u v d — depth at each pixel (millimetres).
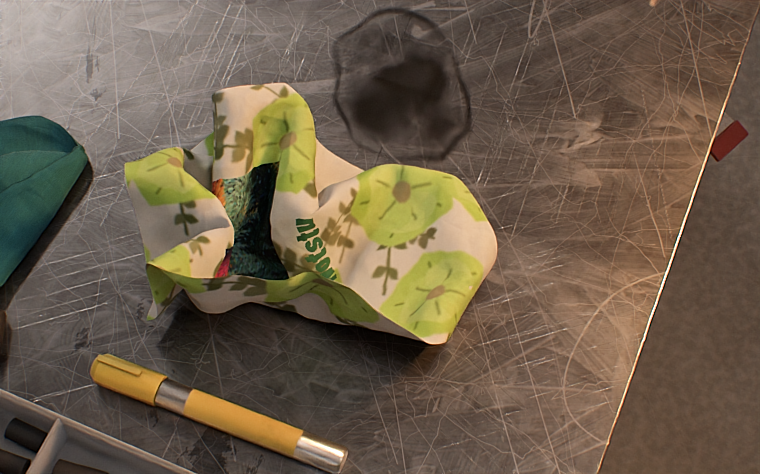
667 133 1009
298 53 1034
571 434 924
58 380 938
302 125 957
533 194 990
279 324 953
